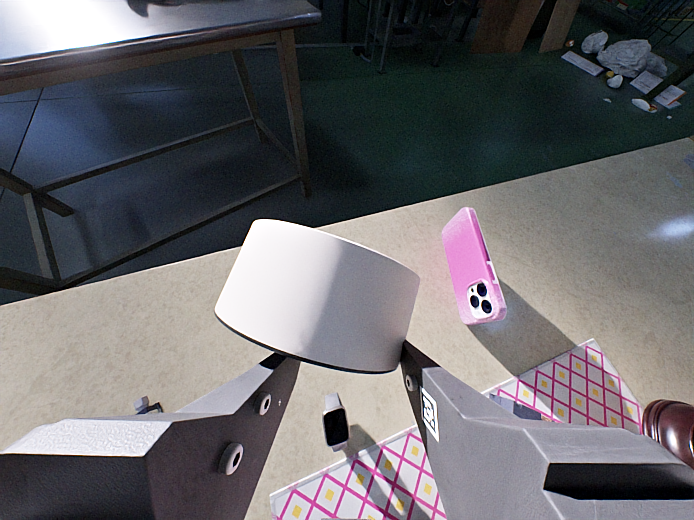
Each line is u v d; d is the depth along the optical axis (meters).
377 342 0.090
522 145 1.772
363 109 1.737
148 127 1.387
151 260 1.018
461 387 0.073
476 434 0.055
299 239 0.088
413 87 1.975
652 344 0.308
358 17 2.527
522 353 0.282
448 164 1.562
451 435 0.065
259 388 0.071
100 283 0.260
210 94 1.602
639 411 0.263
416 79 2.045
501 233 0.367
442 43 2.042
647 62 2.648
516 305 0.311
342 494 0.202
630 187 0.465
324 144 1.504
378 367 0.091
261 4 0.563
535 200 0.412
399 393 0.246
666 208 0.448
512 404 0.223
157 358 0.234
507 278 0.329
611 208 0.427
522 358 0.279
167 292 0.265
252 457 0.069
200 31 0.475
